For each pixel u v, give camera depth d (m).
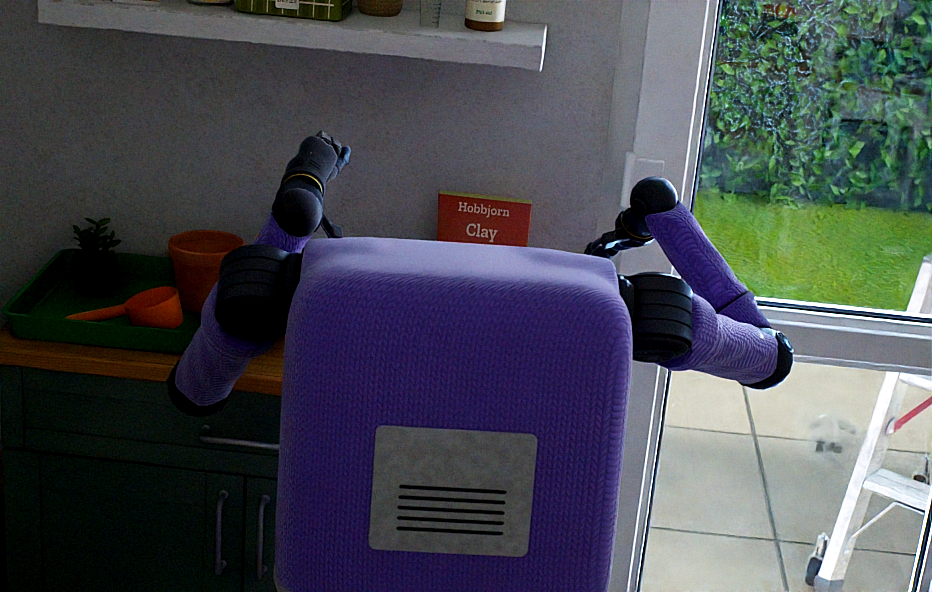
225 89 2.611
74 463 2.432
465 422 1.792
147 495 2.441
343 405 1.781
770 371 2.174
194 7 2.410
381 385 1.778
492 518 1.814
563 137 2.594
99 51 2.604
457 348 1.776
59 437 2.417
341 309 1.767
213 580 2.486
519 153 2.610
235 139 2.640
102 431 2.414
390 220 2.669
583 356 1.787
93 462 2.428
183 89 2.616
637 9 2.668
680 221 2.255
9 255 2.749
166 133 2.646
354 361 1.772
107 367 2.354
